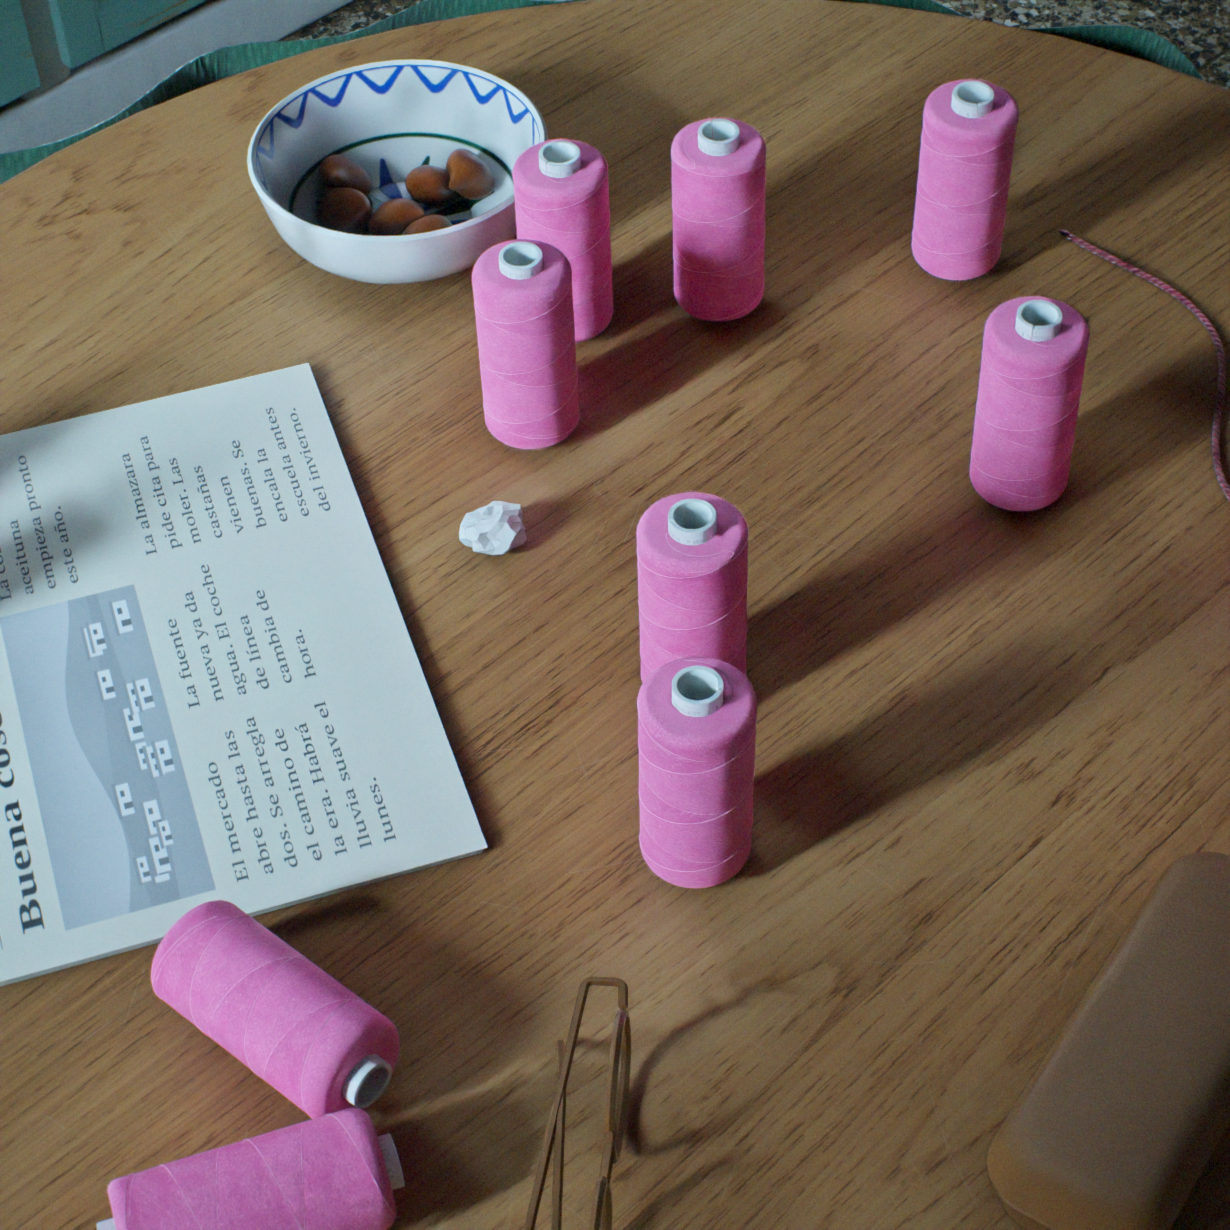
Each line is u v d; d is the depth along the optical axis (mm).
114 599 1019
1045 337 978
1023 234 1174
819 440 1080
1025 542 1033
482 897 915
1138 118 1235
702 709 847
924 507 1049
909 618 1005
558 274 1015
